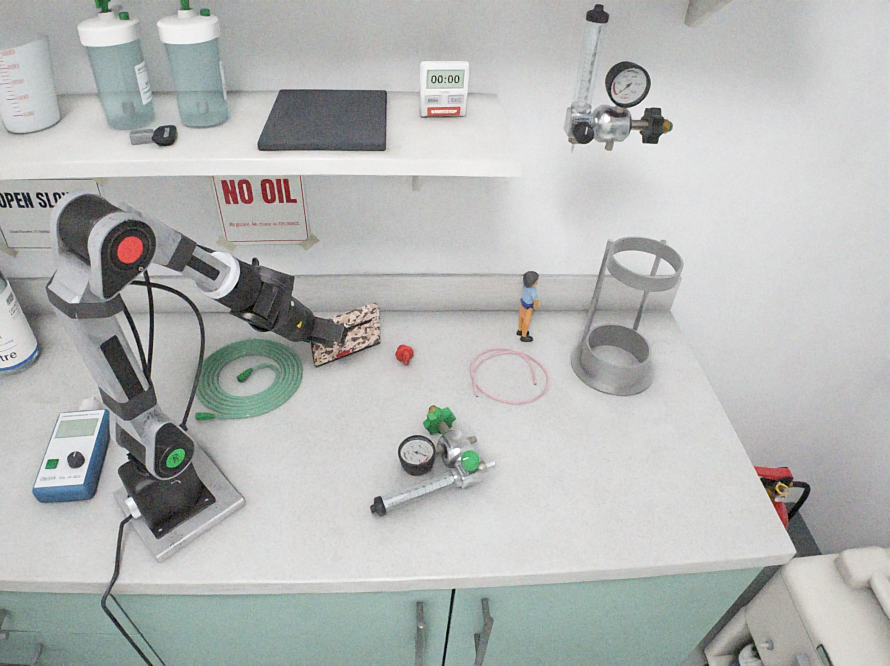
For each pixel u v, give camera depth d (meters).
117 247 0.532
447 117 0.823
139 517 0.777
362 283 1.108
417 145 0.748
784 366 1.363
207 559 0.756
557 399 1.003
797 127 0.973
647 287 0.888
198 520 0.781
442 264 1.112
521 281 1.129
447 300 1.147
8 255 1.028
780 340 1.305
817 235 1.123
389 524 0.811
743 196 1.056
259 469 0.867
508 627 0.925
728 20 0.853
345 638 0.913
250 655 0.941
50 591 0.733
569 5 0.831
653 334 1.143
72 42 0.809
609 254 0.924
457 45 0.859
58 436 0.845
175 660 0.945
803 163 1.018
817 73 0.912
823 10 0.846
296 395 0.981
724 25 0.858
